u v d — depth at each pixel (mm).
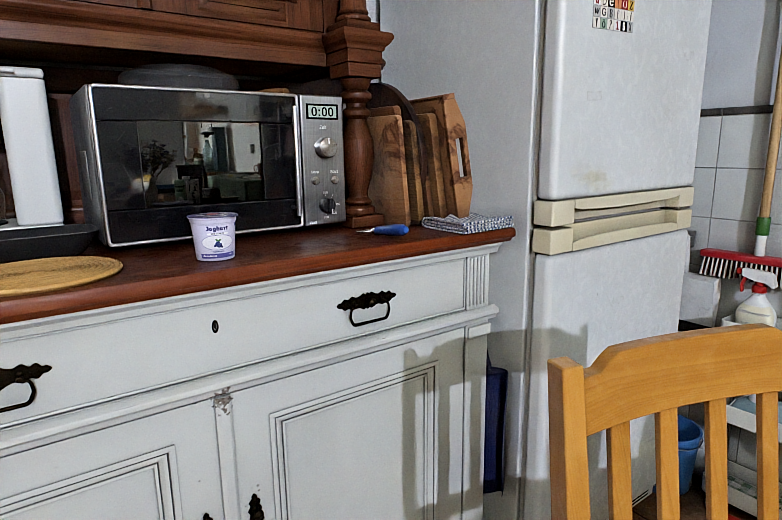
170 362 762
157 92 854
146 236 879
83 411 698
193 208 916
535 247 1108
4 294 619
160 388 759
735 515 1548
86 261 782
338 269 879
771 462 638
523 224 1126
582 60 1039
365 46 1048
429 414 1096
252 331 829
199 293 749
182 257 835
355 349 928
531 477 1204
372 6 1484
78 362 691
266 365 842
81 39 845
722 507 628
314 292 884
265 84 1313
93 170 860
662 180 1293
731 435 1626
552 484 549
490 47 1138
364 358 969
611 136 1137
